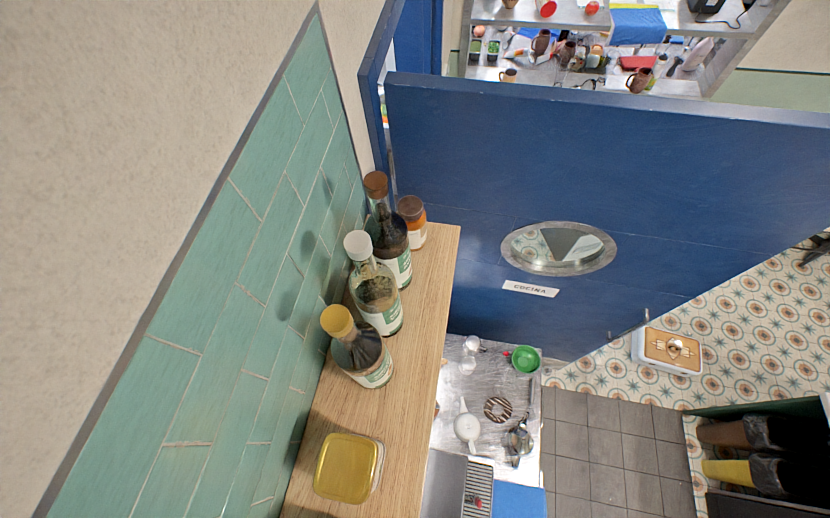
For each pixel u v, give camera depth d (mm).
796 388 2241
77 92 190
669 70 2293
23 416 187
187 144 269
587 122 664
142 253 244
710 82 2154
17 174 170
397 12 751
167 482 300
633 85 2226
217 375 347
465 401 1472
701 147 658
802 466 1611
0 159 163
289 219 448
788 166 653
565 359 2087
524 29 2633
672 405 2232
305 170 473
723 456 2093
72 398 211
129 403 251
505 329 1842
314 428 604
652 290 1159
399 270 621
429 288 713
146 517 282
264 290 412
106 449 238
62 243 194
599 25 1951
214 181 304
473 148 784
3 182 165
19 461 188
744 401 2222
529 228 999
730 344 2385
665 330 2330
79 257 203
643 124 643
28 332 184
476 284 1422
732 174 695
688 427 2171
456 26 2122
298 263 492
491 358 1547
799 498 1557
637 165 727
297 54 411
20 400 185
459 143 780
